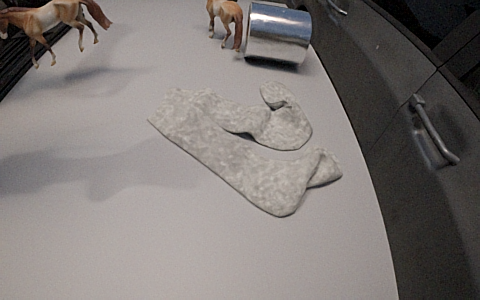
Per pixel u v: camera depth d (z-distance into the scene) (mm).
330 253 281
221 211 326
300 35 449
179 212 327
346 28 858
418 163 471
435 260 368
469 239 289
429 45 492
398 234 520
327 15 1031
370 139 723
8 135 426
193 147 384
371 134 718
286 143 386
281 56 499
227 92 481
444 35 995
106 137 412
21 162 383
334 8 905
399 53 564
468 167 324
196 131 402
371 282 250
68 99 484
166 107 432
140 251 294
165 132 405
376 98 683
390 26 600
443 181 381
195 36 645
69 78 535
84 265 281
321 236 297
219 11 527
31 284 261
